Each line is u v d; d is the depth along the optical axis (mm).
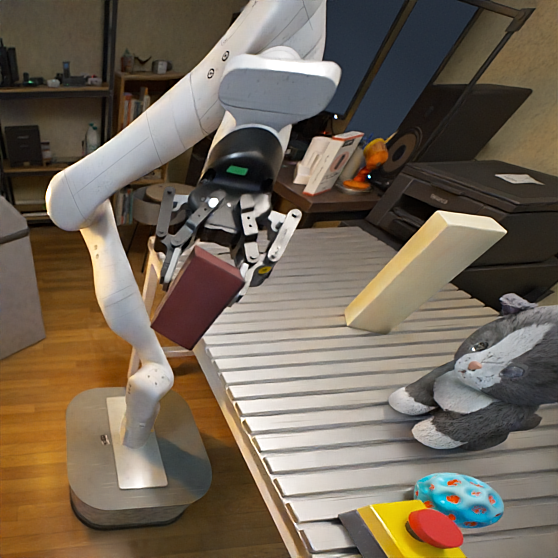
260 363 544
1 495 1102
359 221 1047
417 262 486
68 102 2161
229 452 1208
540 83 912
